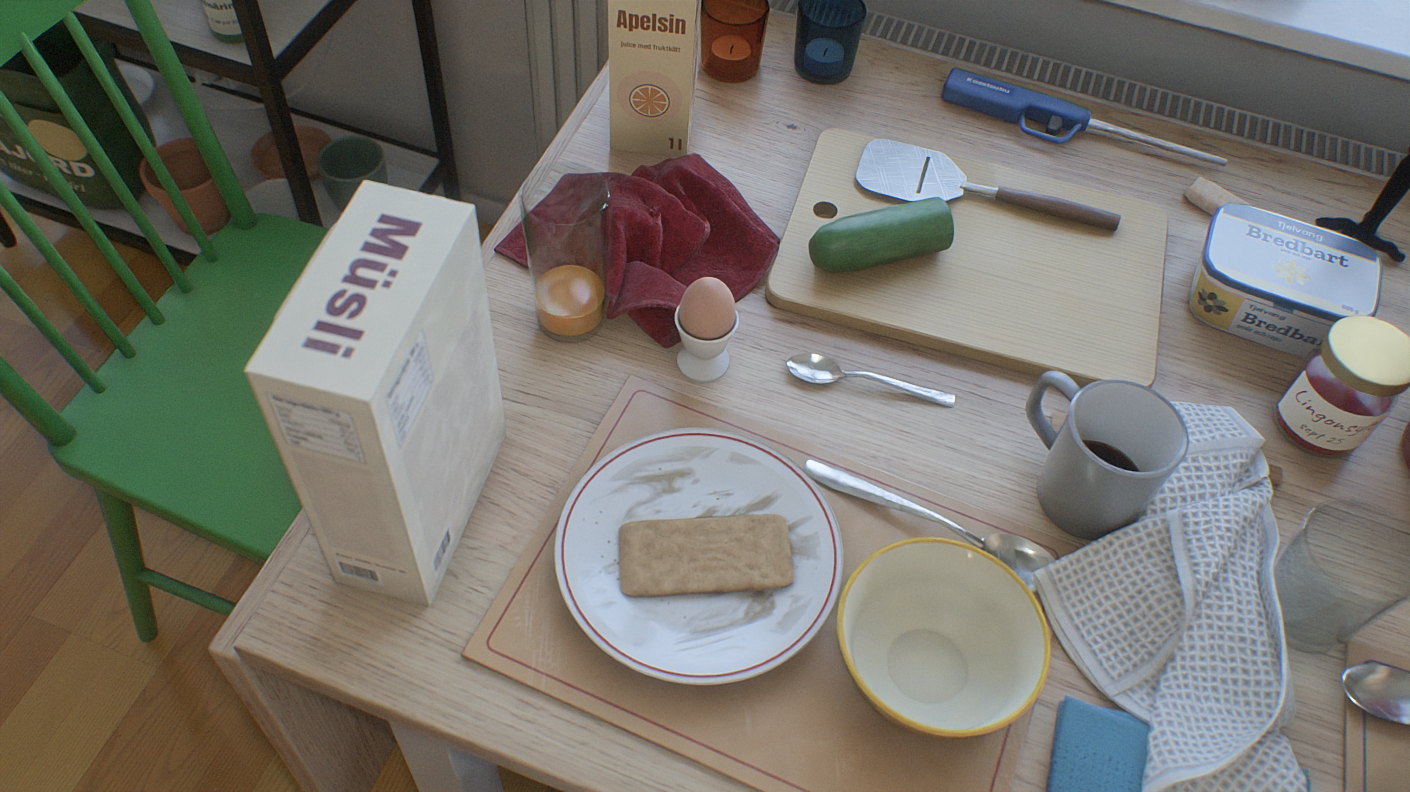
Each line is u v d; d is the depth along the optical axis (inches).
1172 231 41.77
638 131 41.91
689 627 31.28
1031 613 30.01
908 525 33.89
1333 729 31.07
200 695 59.77
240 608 32.69
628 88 40.42
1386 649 32.53
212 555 64.41
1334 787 30.15
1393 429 37.07
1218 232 38.37
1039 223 40.76
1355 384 33.57
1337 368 33.78
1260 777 29.37
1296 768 29.39
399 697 30.26
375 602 31.78
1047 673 28.87
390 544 29.32
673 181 39.41
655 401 36.01
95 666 60.37
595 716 30.13
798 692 30.74
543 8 59.71
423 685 30.48
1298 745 30.76
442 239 26.95
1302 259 37.84
